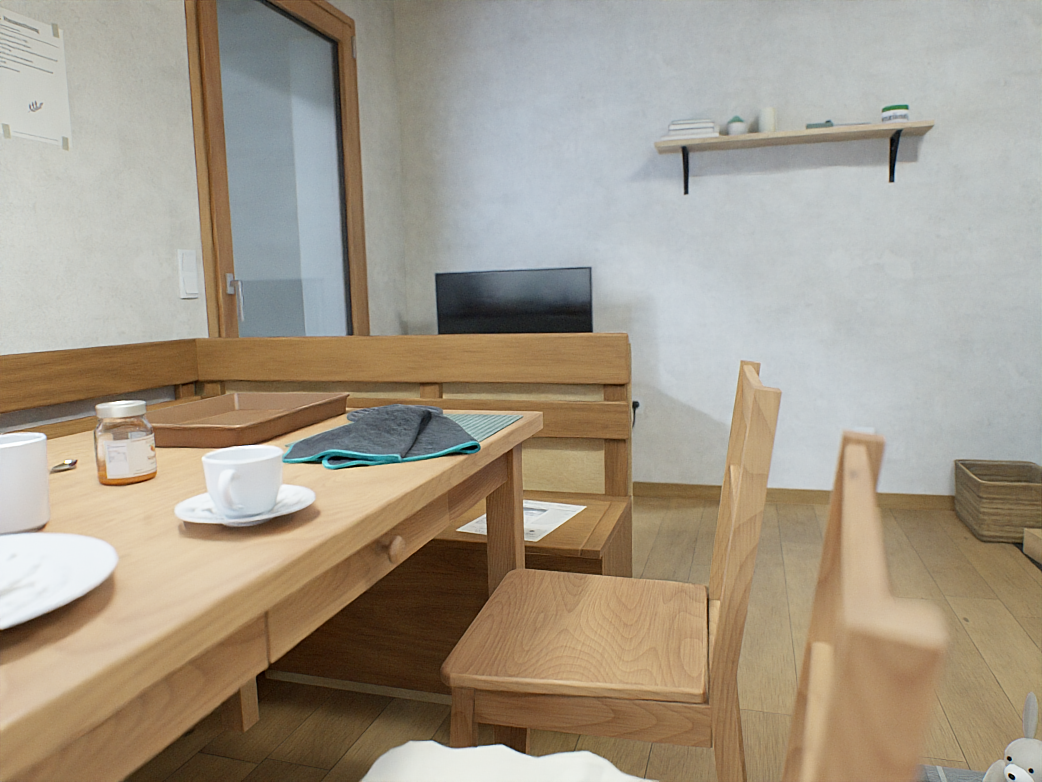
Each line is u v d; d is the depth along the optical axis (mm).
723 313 3453
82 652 502
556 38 3508
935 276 3180
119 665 493
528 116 3595
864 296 3271
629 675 1031
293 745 1671
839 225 3263
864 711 266
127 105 2132
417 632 1794
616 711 1015
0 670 479
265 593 645
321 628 1873
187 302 2378
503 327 3515
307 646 1893
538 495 2055
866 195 3216
